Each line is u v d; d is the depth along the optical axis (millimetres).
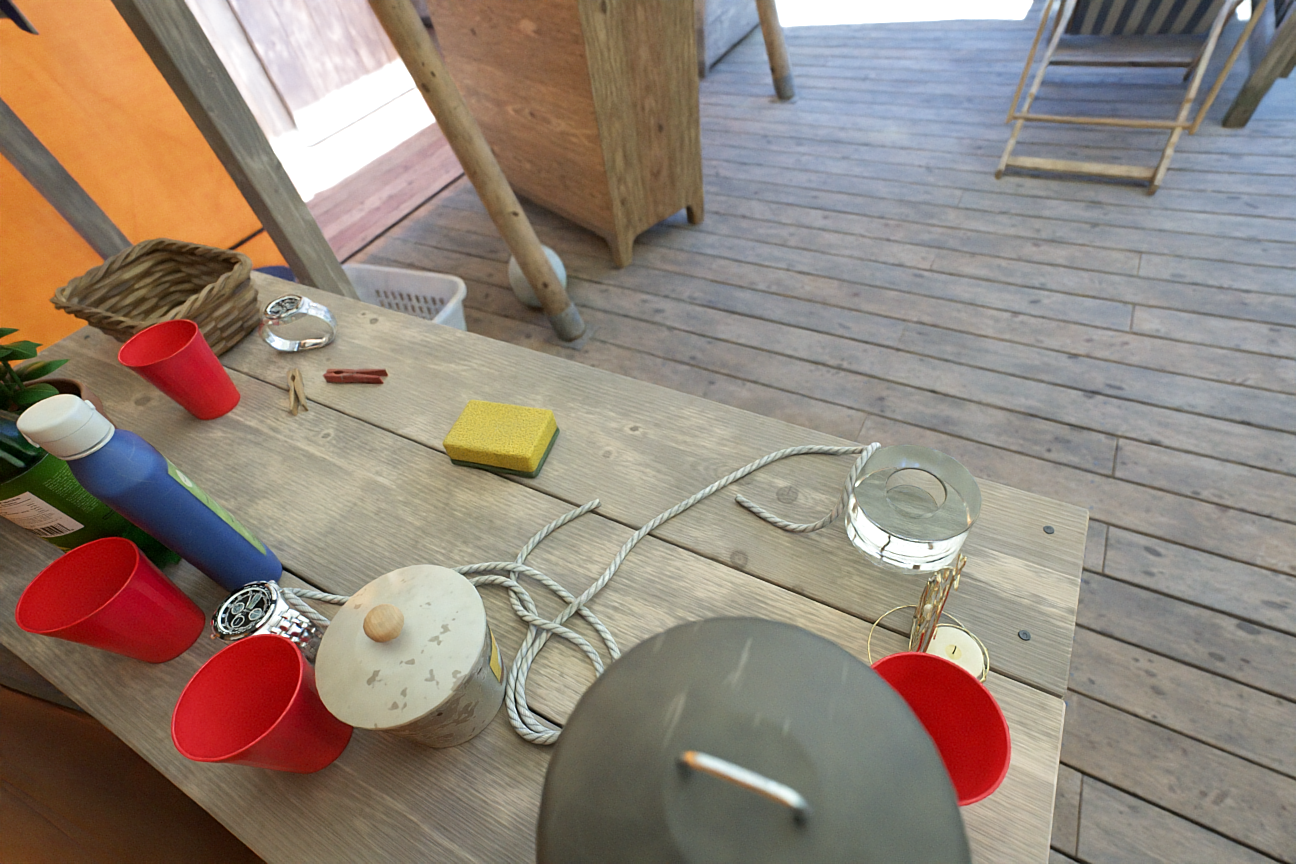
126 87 1872
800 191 2577
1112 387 1690
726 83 3442
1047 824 352
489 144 2587
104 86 1832
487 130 2529
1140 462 1526
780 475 535
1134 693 1194
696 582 478
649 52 1934
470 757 413
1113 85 2831
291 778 419
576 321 2064
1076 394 1690
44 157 1488
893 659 334
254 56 3222
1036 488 1513
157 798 788
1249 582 1307
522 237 1863
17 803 564
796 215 2458
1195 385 1661
